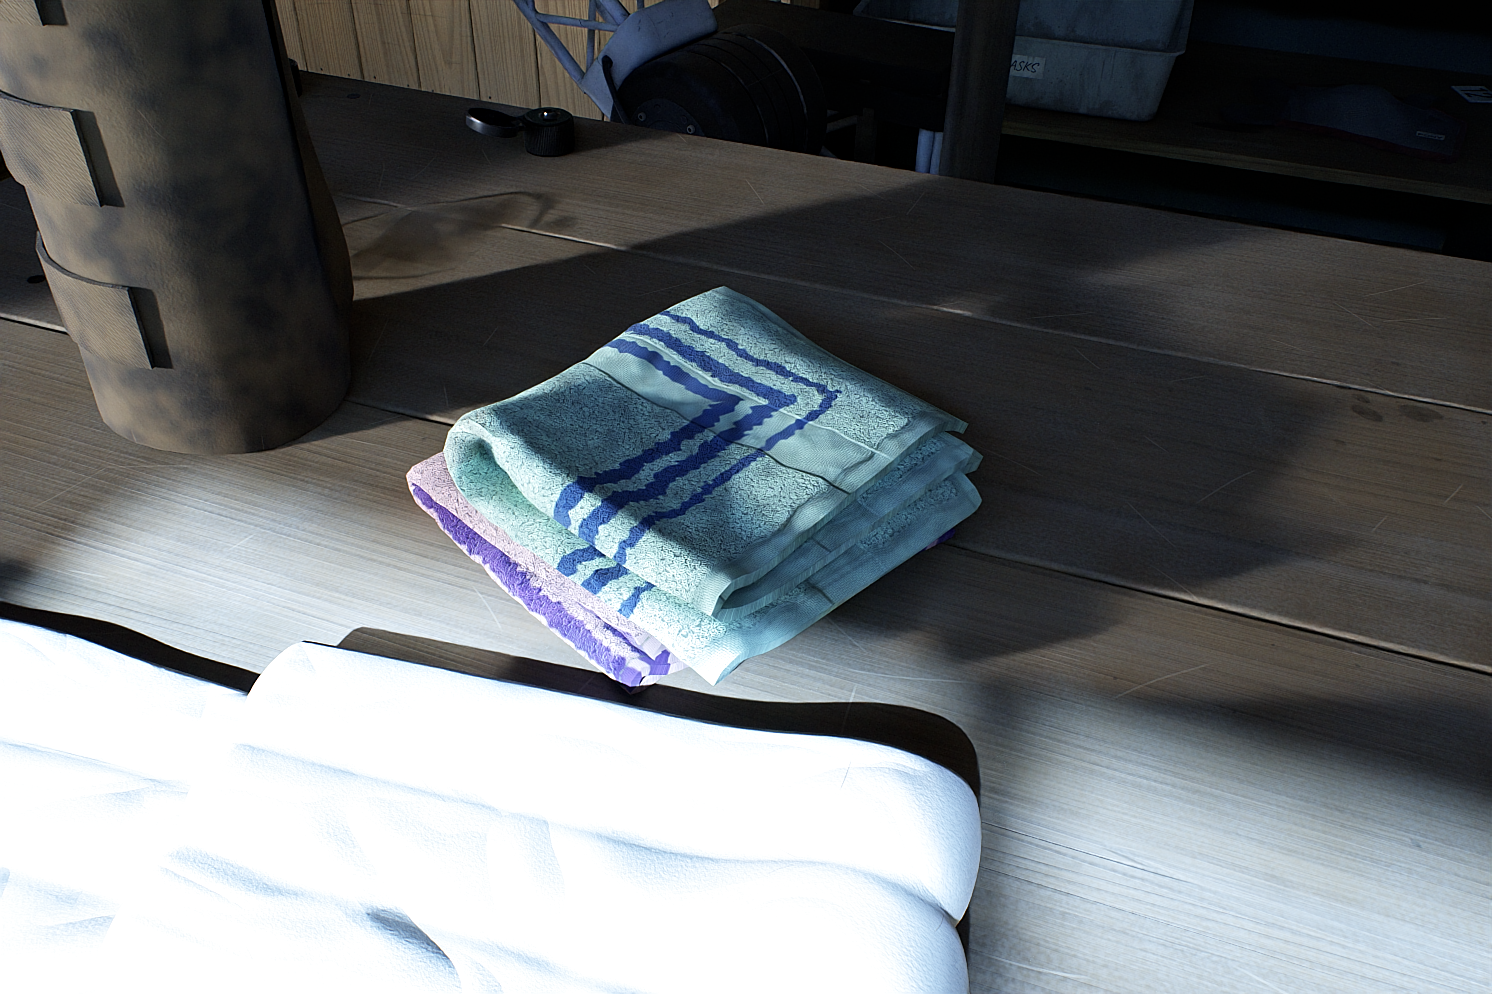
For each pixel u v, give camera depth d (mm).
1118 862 329
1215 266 591
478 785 318
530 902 289
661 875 295
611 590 373
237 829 305
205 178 403
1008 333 540
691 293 562
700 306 485
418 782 320
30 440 466
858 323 544
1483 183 1641
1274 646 393
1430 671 386
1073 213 633
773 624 368
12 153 403
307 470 455
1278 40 2029
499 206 625
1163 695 376
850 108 1286
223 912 286
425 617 396
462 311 545
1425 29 1952
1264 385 511
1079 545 429
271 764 320
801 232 611
